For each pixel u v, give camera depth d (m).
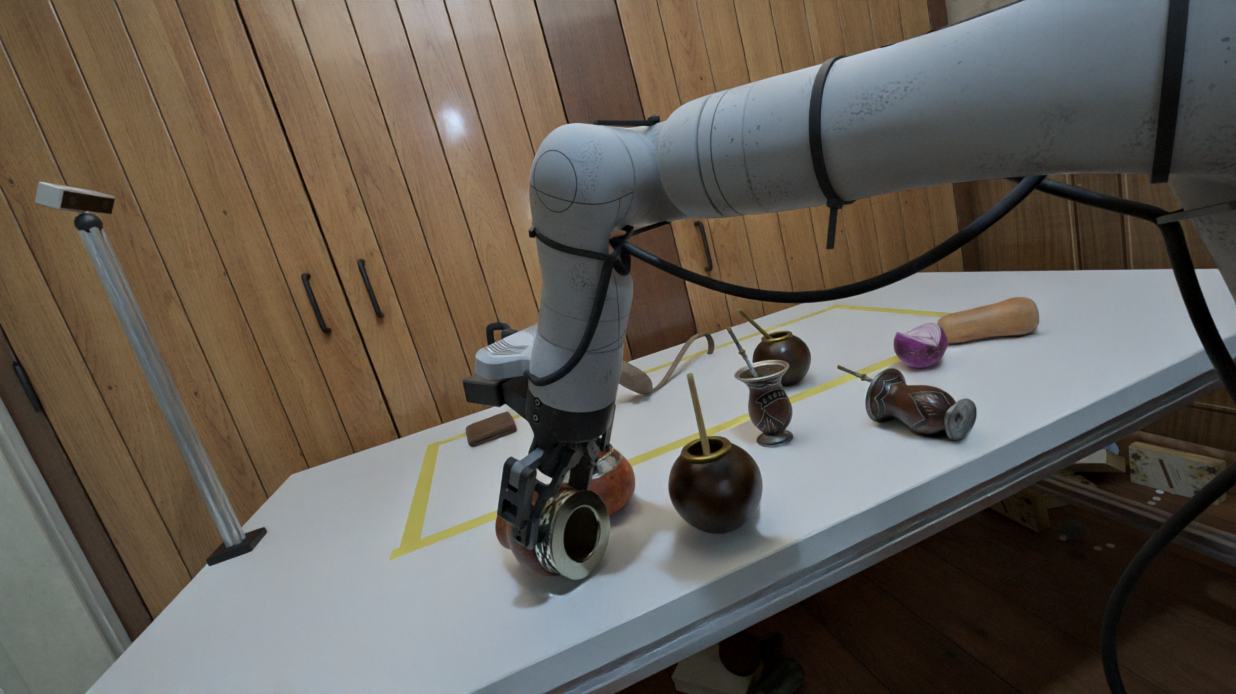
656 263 0.328
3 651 1.058
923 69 0.205
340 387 1.215
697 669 1.148
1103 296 0.845
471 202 1.251
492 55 1.225
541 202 0.332
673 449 0.714
